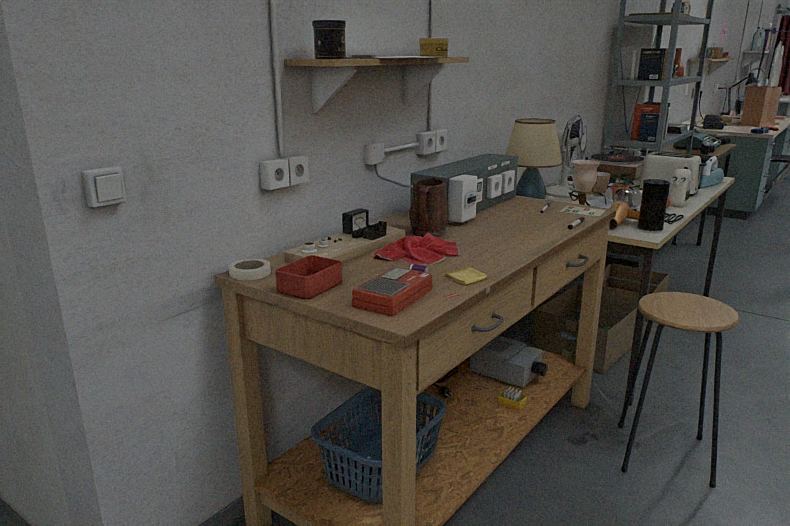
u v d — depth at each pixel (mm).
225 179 1720
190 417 1785
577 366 2608
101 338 1514
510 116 3013
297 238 1994
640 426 2521
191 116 1594
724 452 2356
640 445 2400
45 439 1711
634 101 4536
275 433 2093
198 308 1732
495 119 2898
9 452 1936
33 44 1266
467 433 2156
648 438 2443
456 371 2562
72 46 1328
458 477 1934
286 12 1777
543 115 3316
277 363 2034
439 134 2468
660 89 5022
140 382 1628
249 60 1706
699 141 4817
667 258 4546
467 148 2744
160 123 1528
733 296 3843
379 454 2039
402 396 1418
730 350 3154
